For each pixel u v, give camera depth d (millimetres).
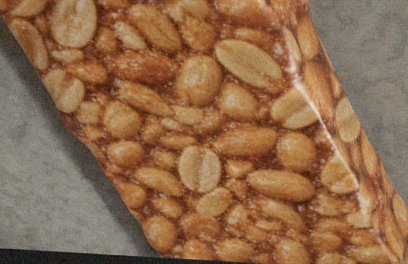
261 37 169
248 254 203
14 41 203
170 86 179
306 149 182
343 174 184
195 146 187
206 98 179
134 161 194
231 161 188
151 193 199
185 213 200
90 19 174
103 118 188
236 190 192
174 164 192
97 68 181
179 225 202
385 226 194
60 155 221
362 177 188
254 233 198
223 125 182
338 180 185
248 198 193
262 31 168
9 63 207
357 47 184
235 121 181
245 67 172
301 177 186
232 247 203
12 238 243
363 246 194
